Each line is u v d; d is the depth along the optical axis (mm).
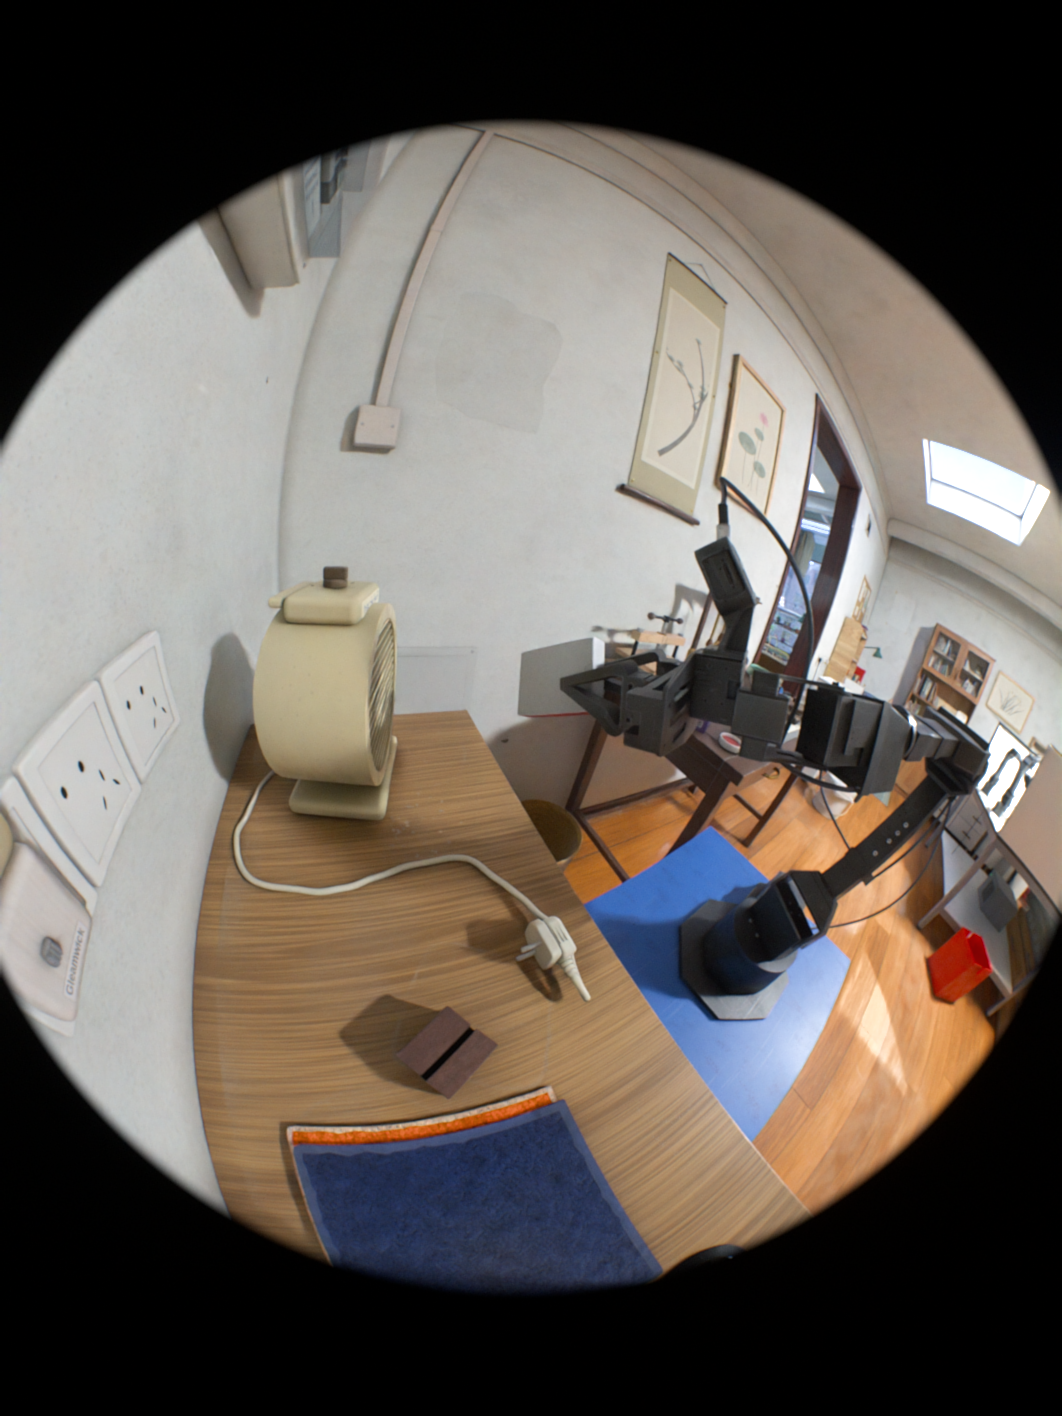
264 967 163
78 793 69
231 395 173
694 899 452
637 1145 92
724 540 167
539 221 241
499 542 720
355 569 618
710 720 212
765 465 880
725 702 201
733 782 629
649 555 906
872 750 144
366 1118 94
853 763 151
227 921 179
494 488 647
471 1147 89
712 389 657
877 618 2526
